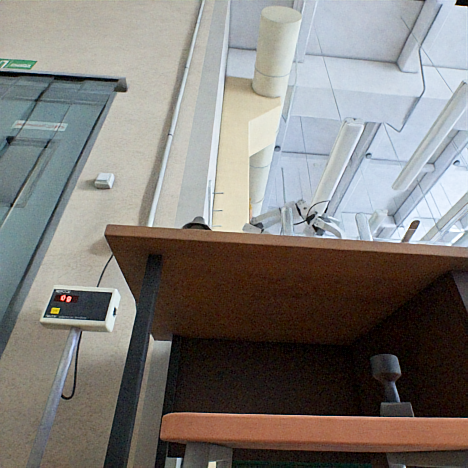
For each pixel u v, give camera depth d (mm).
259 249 545
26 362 998
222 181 2598
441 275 599
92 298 1003
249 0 3640
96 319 965
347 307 742
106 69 2036
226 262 585
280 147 5063
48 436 815
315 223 789
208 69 2120
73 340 945
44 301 1118
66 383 972
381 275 609
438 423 244
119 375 997
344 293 679
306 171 5817
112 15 2514
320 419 251
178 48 2264
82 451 876
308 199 6444
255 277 630
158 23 2483
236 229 2326
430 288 628
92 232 1302
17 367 987
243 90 3413
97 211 1366
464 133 4859
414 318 673
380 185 6051
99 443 890
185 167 1560
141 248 554
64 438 890
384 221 6674
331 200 6380
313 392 900
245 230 863
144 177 1502
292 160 5443
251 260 576
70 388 965
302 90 3690
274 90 3306
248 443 266
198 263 591
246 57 3952
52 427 903
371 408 827
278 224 885
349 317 794
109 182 1424
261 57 3091
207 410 855
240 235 540
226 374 912
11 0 2571
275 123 3458
